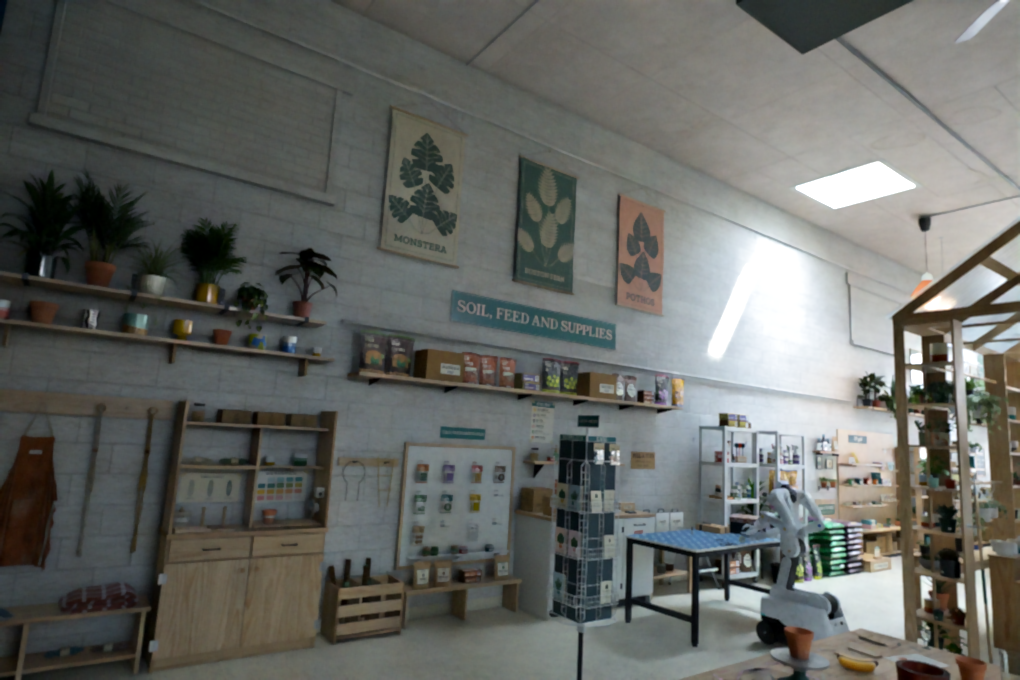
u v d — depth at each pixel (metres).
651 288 7.471
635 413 7.143
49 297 4.008
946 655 2.732
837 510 9.622
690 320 7.893
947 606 5.253
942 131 6.930
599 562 3.682
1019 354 6.799
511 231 6.306
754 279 8.837
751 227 8.848
